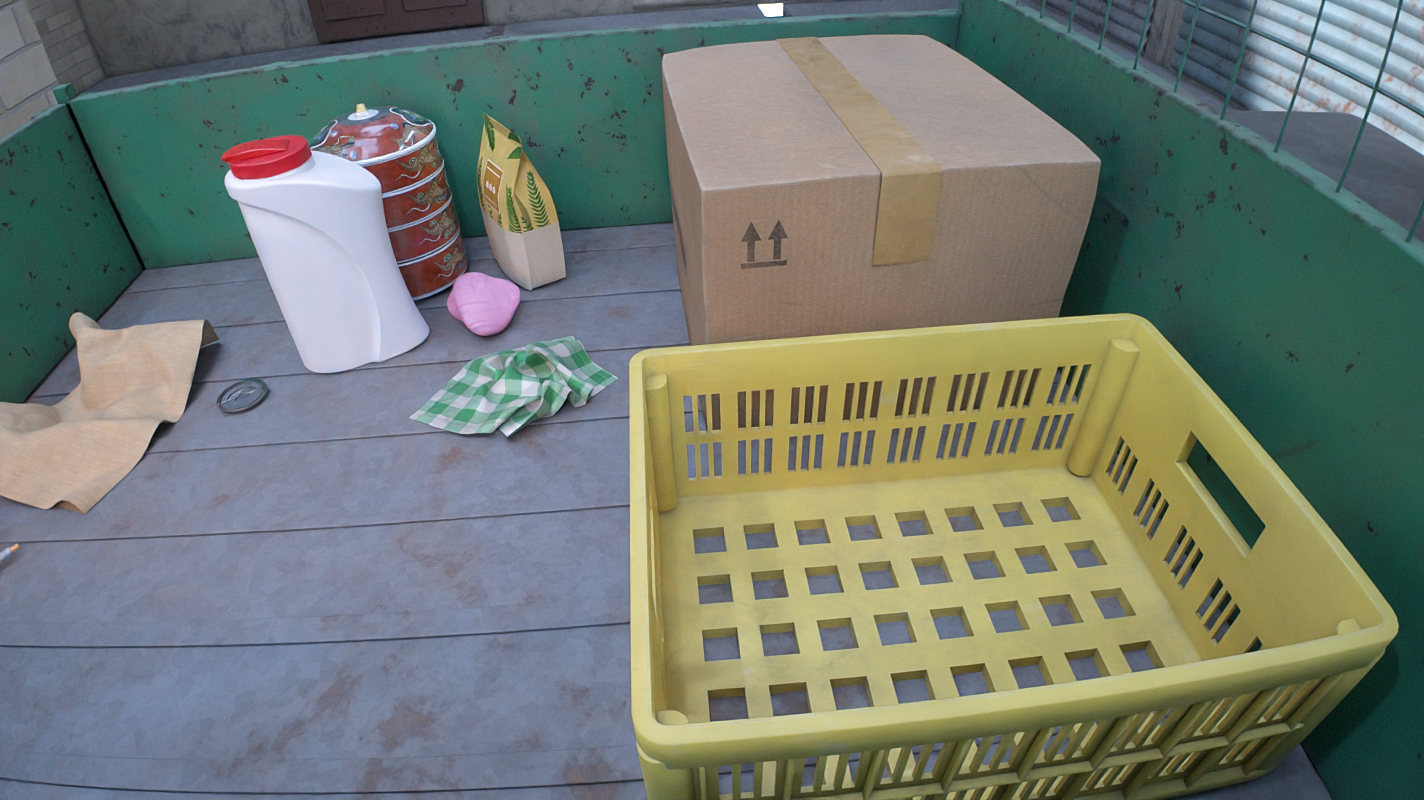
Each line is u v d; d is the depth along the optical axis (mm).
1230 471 461
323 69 927
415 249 904
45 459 707
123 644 561
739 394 692
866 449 703
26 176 842
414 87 952
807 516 627
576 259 1023
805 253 606
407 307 849
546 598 590
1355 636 334
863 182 574
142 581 616
